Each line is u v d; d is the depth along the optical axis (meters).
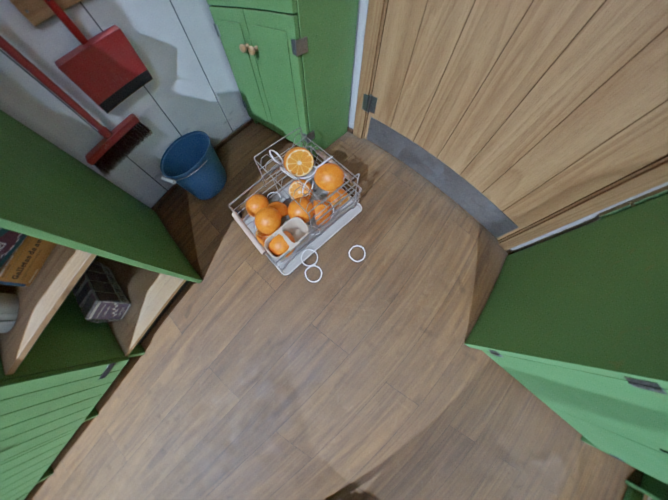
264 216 0.682
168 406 0.613
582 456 0.515
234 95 0.857
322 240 0.861
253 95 0.796
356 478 0.559
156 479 0.492
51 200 0.258
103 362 0.466
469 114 0.557
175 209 0.897
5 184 0.171
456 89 0.520
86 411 0.458
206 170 0.758
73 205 0.318
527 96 0.382
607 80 0.227
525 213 0.656
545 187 0.521
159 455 0.533
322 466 0.576
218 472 0.538
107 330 0.573
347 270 0.829
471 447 0.588
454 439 0.606
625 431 0.259
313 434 0.622
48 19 0.202
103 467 0.471
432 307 0.788
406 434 0.623
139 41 0.393
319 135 0.884
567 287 0.419
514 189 0.629
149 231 0.658
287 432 0.621
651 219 0.253
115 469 0.478
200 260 0.822
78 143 0.427
